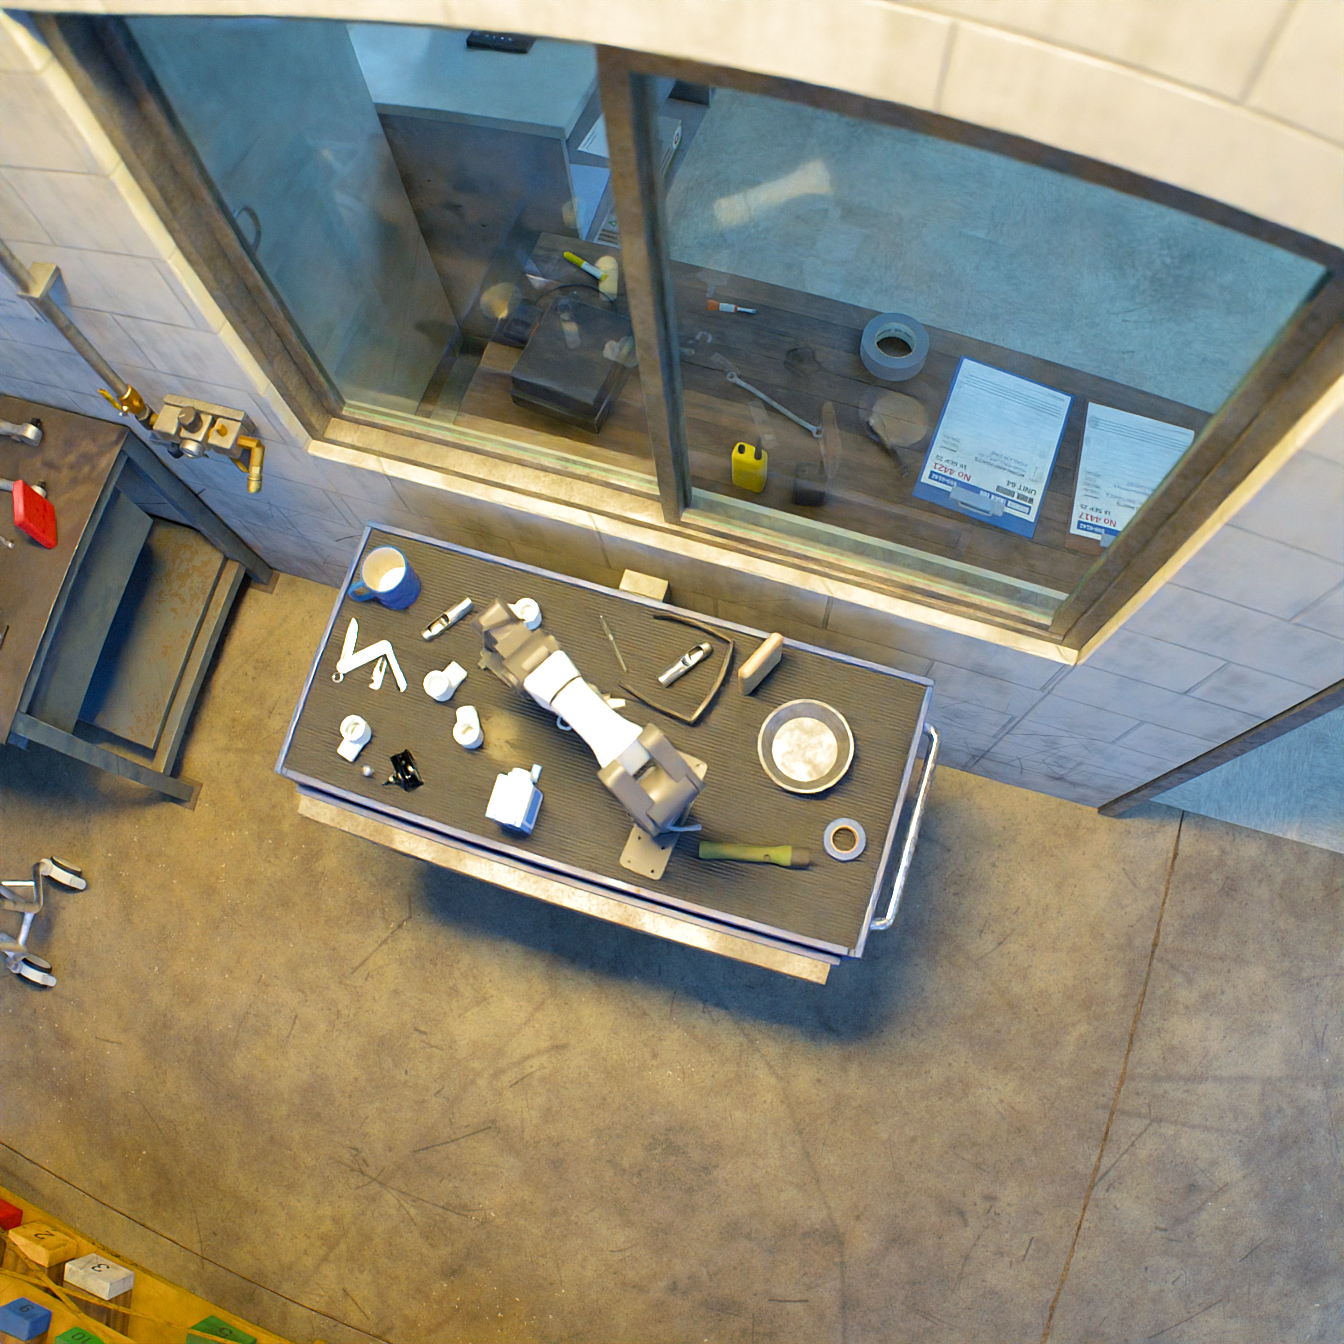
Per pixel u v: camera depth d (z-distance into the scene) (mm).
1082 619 1737
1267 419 1080
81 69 933
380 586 1845
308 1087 2529
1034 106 751
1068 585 2012
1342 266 840
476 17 783
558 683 1420
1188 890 2777
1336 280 858
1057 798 2825
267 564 2845
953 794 2814
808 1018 2653
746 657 1851
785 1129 2578
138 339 1579
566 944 2668
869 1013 2663
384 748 1779
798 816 1787
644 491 1845
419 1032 2588
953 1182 2560
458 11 779
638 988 2650
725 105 3361
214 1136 2470
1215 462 1203
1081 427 2099
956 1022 2666
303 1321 2354
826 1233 2513
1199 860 2799
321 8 789
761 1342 2429
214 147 1616
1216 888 2782
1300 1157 2600
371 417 1858
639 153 982
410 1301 2398
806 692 1841
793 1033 2641
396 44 2157
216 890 2643
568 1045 2604
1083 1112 2618
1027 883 2764
